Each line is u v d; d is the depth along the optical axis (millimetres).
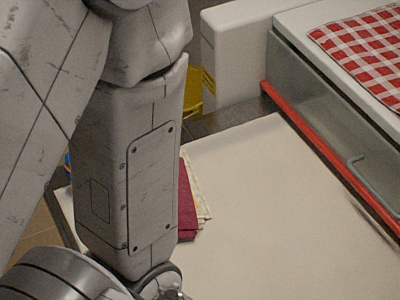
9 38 253
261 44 1306
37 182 296
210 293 1043
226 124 1332
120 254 434
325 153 1211
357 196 1180
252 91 1379
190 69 2457
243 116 1348
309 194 1187
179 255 1098
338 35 1198
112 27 329
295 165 1241
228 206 1172
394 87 1087
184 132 1319
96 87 363
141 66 351
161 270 477
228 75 1319
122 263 440
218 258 1092
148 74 361
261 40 1299
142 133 394
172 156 428
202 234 1129
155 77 371
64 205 1186
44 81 277
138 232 436
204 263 1085
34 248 391
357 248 1097
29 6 255
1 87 254
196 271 1075
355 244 1103
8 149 270
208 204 1177
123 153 389
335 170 1227
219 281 1058
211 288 1049
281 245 1107
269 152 1267
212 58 1296
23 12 254
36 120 281
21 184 286
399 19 1230
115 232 423
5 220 283
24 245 2179
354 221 1140
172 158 429
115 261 440
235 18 1253
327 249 1098
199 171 1237
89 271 368
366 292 1035
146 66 356
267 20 1273
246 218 1151
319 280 1054
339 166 1183
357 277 1056
